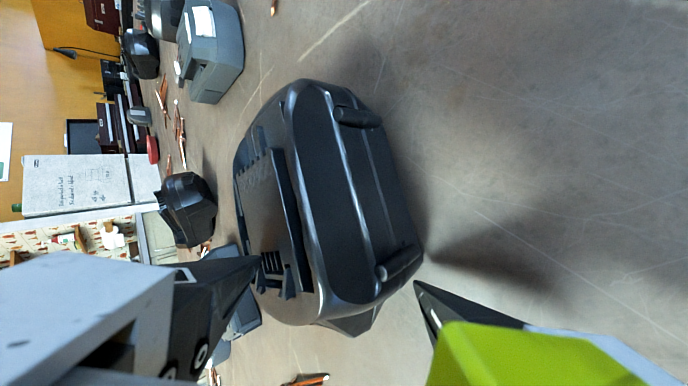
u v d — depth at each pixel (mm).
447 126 105
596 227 75
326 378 192
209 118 351
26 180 1602
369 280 89
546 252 85
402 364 137
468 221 103
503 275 95
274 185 90
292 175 81
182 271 63
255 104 237
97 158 1940
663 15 61
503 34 87
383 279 90
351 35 139
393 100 123
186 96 438
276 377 273
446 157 107
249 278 92
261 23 213
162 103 589
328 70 156
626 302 72
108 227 1792
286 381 254
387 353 145
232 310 77
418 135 115
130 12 2563
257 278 105
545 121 81
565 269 81
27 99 2417
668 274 65
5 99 2303
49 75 2688
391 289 95
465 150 101
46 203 1595
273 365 275
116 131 2442
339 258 82
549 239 84
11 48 2613
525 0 81
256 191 103
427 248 118
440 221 112
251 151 133
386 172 115
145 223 1912
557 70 78
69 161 1814
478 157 97
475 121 97
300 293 84
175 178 342
